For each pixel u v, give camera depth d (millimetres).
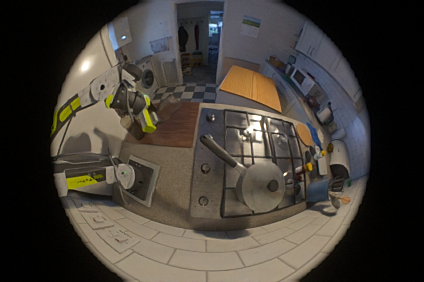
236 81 878
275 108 754
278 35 650
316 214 183
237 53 1266
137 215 272
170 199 332
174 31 812
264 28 627
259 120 503
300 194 339
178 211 316
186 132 450
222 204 309
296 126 520
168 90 1926
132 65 132
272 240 159
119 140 391
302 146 465
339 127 450
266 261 78
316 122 599
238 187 291
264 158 415
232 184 366
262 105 780
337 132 452
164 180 361
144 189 309
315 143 488
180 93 1876
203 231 279
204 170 350
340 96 319
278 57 1092
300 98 725
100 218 93
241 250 147
